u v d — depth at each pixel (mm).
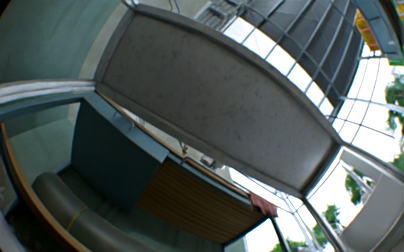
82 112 511
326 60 3231
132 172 595
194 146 521
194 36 441
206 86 496
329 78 3376
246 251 1039
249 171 551
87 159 587
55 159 541
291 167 592
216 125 537
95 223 256
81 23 447
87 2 349
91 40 657
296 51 3329
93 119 522
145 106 517
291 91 462
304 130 539
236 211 832
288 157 576
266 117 526
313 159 582
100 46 801
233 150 566
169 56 463
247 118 528
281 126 535
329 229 341
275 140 553
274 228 690
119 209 712
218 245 945
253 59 430
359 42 2594
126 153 567
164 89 499
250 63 468
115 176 608
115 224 598
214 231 898
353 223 353
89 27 543
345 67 3136
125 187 625
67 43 453
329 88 3359
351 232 332
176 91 502
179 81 491
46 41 265
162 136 2078
